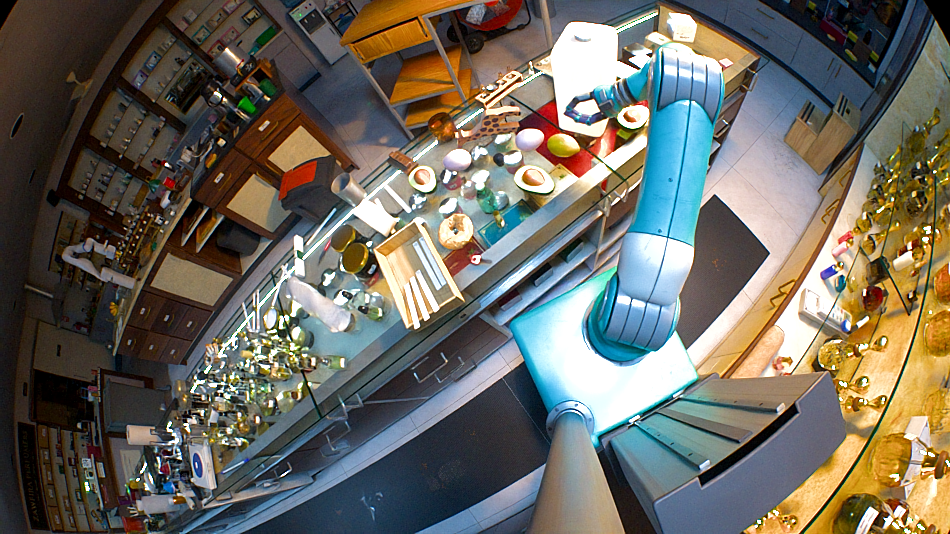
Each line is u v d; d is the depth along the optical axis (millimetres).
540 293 1157
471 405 1477
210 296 2113
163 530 894
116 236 2682
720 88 213
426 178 776
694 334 1236
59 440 1380
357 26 1199
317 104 2860
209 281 2010
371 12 1224
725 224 1306
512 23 2308
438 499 1377
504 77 834
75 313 2536
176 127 2386
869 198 520
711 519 167
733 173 1352
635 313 354
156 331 1874
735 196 1320
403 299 740
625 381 511
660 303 339
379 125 2329
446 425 1484
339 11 2784
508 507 1274
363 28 1158
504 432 1391
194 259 1774
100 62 1088
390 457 1517
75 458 1538
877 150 518
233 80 1371
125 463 1674
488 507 1300
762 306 979
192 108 2520
